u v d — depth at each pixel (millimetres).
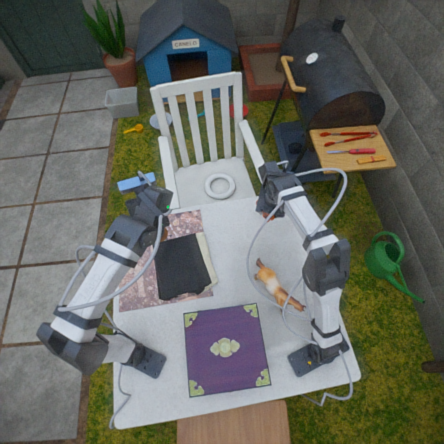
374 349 1471
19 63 2530
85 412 1350
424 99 1343
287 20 2128
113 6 2214
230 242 1015
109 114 2382
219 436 948
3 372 1432
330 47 1253
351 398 1364
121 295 925
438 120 1274
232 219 1060
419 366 1424
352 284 1644
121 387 797
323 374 806
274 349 842
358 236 1794
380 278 1643
